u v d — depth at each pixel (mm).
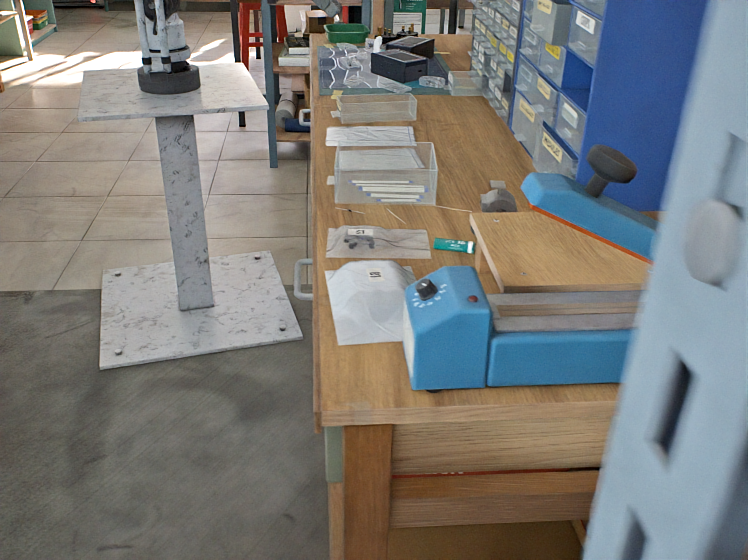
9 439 1758
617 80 911
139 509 1576
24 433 1776
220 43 5468
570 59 1015
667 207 129
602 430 759
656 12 874
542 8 1042
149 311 2232
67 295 2329
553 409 651
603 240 627
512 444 760
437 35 1984
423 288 642
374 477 696
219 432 1789
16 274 2440
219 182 3157
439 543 1028
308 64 3159
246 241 2677
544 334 636
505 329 636
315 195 1038
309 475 1670
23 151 3434
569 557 1012
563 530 1052
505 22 1317
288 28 5785
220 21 6183
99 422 1814
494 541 1033
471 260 874
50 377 1966
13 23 4900
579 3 964
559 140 1133
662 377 133
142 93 1899
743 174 110
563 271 726
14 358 2037
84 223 2783
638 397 143
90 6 6649
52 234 2698
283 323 2187
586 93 1016
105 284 2367
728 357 111
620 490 152
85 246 2622
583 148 952
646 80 914
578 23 959
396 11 3418
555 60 1129
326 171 1114
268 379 1973
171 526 1538
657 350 134
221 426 1808
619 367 652
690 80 918
